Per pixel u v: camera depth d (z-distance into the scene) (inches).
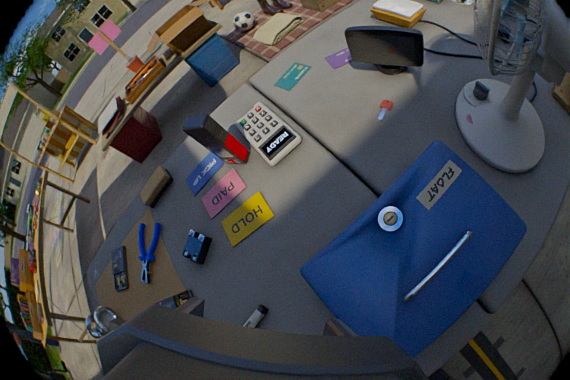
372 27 13.61
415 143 15.24
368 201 15.14
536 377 13.81
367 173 15.81
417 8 17.16
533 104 12.05
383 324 9.10
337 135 17.62
